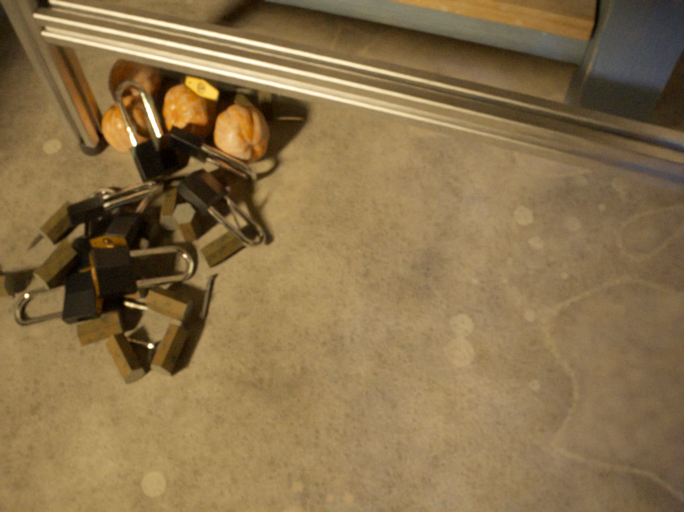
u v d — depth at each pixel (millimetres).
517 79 892
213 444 671
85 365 713
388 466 657
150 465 662
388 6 767
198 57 634
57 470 661
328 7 793
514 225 784
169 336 702
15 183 829
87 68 919
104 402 693
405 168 826
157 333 729
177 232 789
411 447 666
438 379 698
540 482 646
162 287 755
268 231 787
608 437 665
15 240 789
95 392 699
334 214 796
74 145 855
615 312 729
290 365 709
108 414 687
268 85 636
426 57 913
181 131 785
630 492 639
